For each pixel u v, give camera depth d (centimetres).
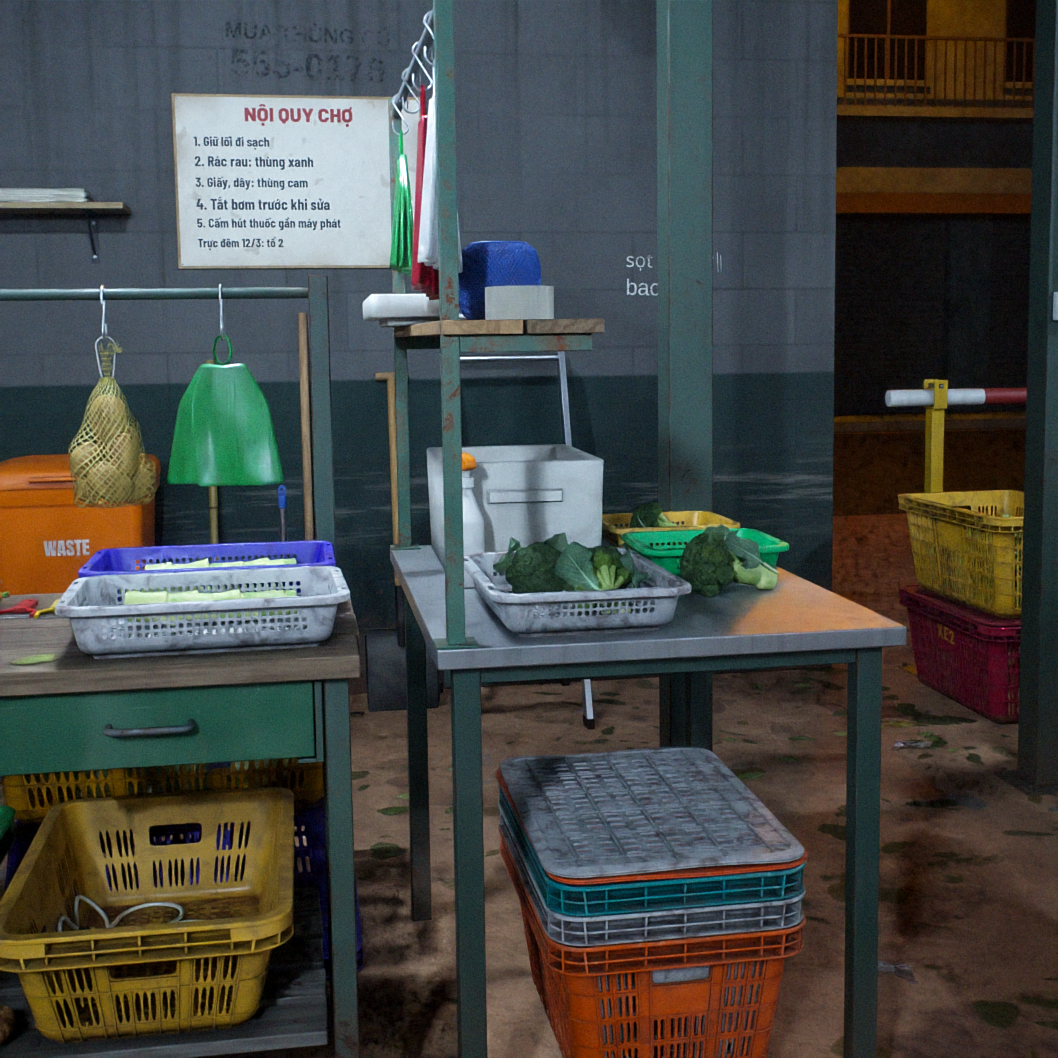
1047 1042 244.5
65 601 193.8
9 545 412.2
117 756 192.7
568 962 214.5
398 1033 250.7
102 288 242.8
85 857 246.2
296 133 467.6
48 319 461.6
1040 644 375.5
